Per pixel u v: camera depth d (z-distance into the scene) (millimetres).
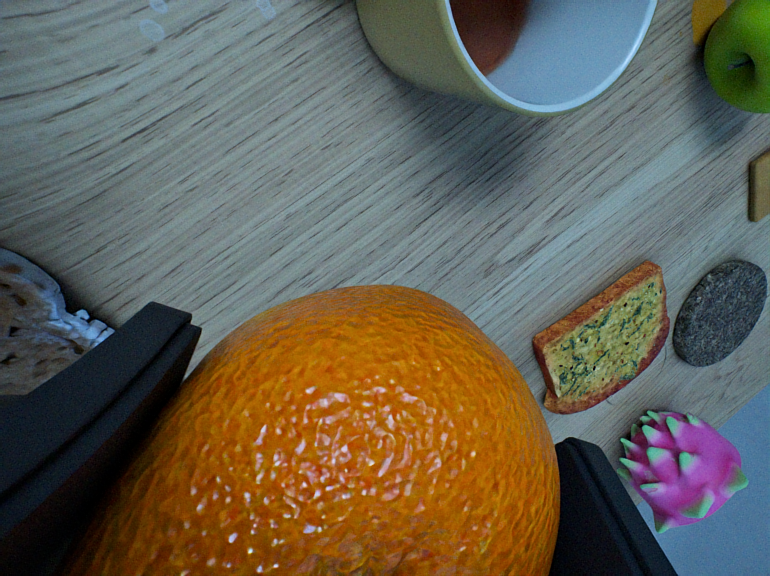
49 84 166
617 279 343
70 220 181
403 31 152
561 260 309
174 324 57
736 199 372
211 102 185
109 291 195
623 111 283
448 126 235
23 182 172
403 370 52
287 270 226
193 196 195
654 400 436
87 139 173
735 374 492
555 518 60
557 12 190
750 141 351
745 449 658
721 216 371
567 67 174
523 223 282
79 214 181
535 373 342
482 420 53
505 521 52
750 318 430
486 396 55
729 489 365
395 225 243
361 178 225
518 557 54
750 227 396
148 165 184
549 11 195
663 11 268
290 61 192
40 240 180
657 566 60
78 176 176
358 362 51
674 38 279
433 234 256
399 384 51
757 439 661
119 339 51
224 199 201
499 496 52
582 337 330
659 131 304
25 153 170
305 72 196
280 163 206
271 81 192
